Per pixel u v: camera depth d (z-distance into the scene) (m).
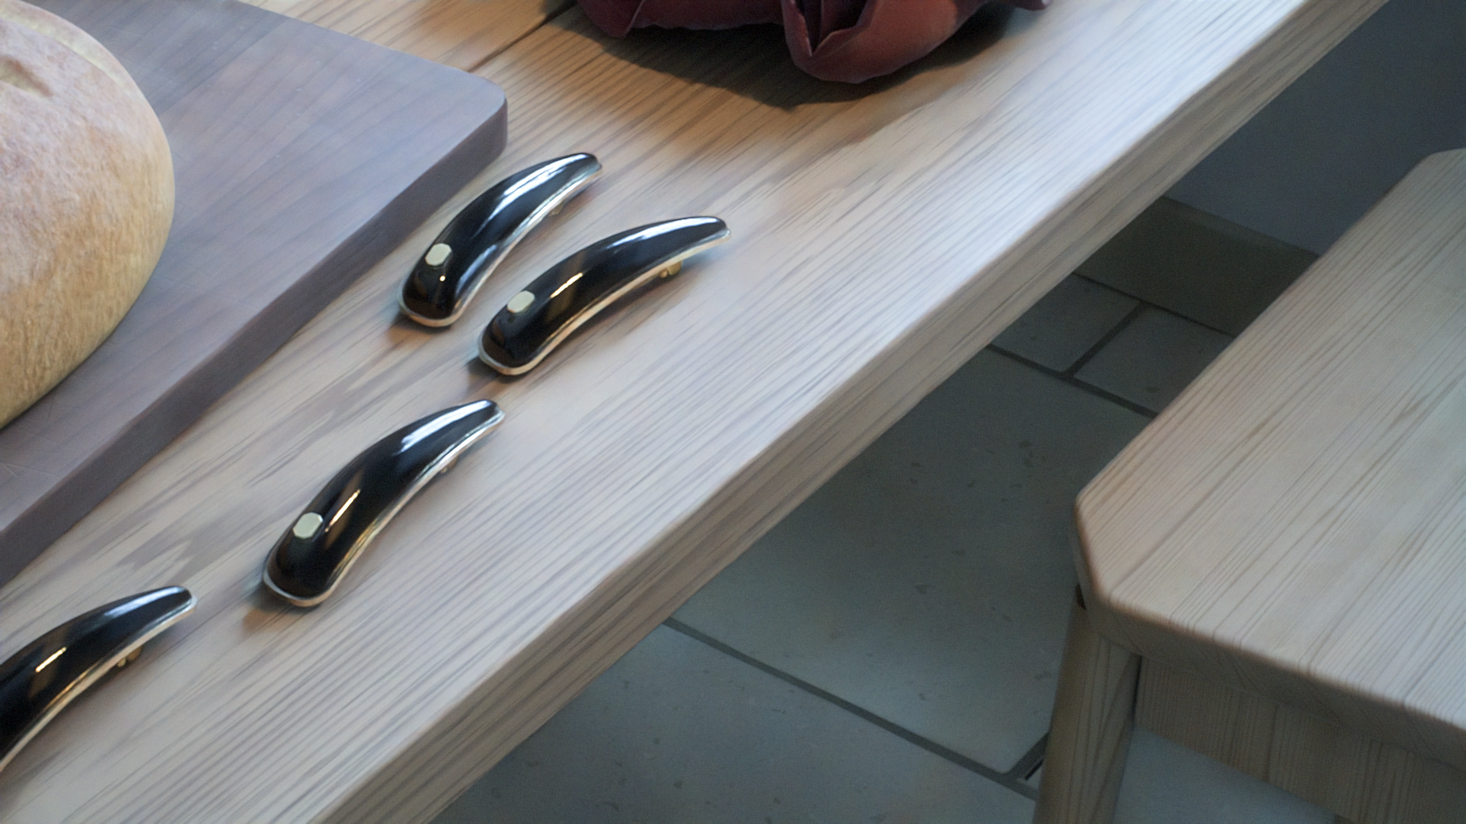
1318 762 1.359
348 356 0.958
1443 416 1.452
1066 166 1.048
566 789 1.937
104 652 0.836
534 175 1.000
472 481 0.915
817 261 1.003
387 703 0.844
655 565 0.905
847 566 2.101
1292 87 2.194
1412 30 2.124
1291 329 1.498
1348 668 1.321
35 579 0.877
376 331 0.968
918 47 1.069
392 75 1.041
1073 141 1.059
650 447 0.930
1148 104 1.078
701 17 1.079
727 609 2.065
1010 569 2.104
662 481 0.918
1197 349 2.294
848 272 0.999
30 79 0.902
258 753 0.829
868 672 2.024
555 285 0.957
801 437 0.947
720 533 0.928
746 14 1.082
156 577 0.879
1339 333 1.497
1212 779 1.961
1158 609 1.345
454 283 0.967
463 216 0.981
